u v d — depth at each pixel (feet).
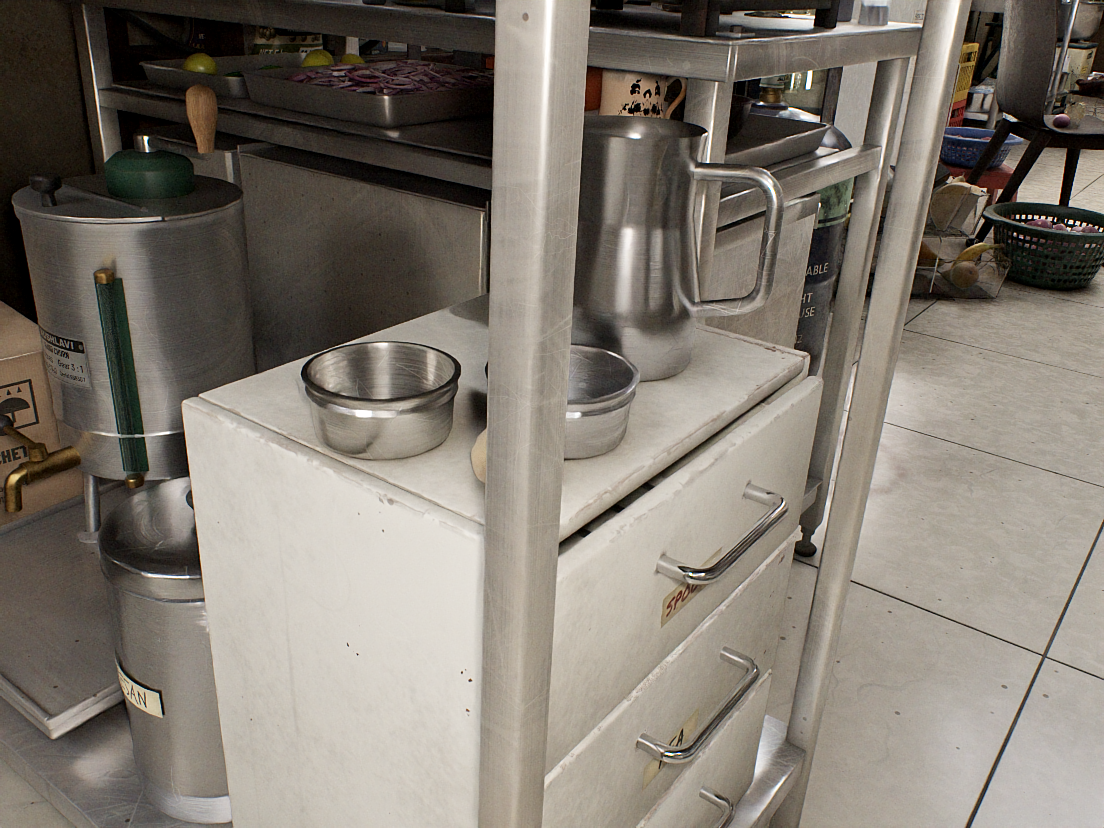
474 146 3.667
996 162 11.434
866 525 5.358
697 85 2.853
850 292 4.450
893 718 3.982
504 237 1.147
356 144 3.774
